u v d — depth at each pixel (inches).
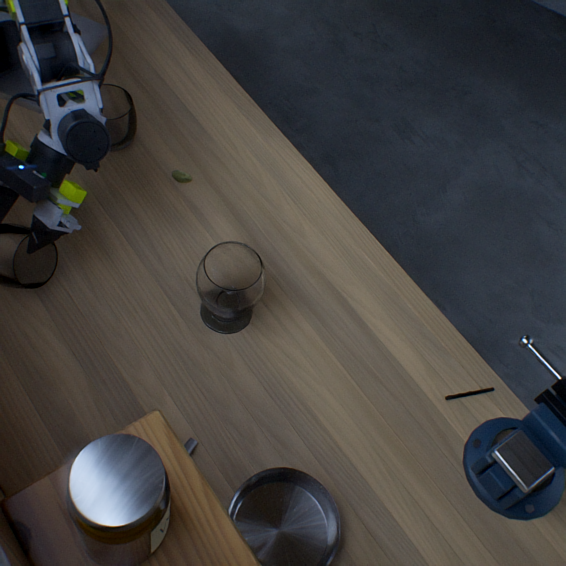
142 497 19.19
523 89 114.52
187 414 40.91
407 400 43.36
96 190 48.25
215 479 39.20
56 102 37.51
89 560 22.67
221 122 53.16
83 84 37.70
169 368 42.23
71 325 42.79
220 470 39.49
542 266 96.10
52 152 39.58
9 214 46.27
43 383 40.67
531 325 90.81
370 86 109.85
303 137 102.26
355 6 119.49
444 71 114.12
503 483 38.04
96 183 48.56
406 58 114.46
